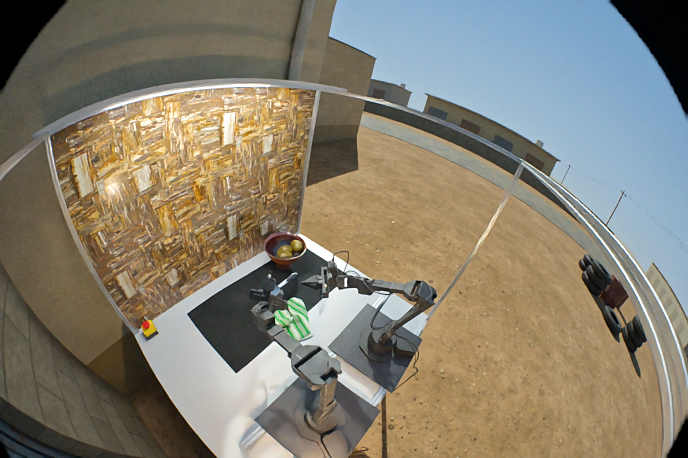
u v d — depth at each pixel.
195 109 0.650
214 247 1.148
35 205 0.317
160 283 0.936
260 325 0.723
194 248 1.033
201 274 1.158
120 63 0.360
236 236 1.249
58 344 0.537
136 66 0.432
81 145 0.346
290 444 0.718
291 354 0.619
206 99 0.658
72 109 0.298
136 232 0.713
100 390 0.763
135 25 0.277
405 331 1.230
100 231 0.559
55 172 0.288
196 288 1.172
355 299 1.384
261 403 0.847
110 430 0.574
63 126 0.239
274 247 1.439
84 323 0.724
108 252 0.624
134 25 0.274
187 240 0.973
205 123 0.725
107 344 0.905
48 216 0.401
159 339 0.913
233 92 0.729
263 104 0.885
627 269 0.075
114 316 0.916
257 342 1.056
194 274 1.113
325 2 0.823
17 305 0.257
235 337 1.045
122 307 0.774
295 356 0.595
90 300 0.740
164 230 0.834
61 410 0.293
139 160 0.580
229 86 0.681
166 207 0.790
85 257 0.522
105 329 0.873
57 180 0.308
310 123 1.203
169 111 0.569
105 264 0.628
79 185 0.407
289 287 1.351
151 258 0.834
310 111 1.141
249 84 0.746
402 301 1.443
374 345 1.071
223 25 0.587
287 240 1.474
